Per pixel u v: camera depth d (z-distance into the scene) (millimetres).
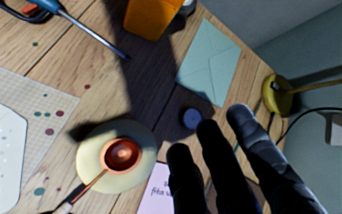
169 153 101
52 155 216
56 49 233
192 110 319
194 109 322
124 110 268
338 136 387
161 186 275
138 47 293
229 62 397
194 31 362
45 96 219
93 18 262
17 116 202
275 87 443
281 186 72
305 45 630
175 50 331
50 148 216
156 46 311
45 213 206
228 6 757
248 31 838
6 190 190
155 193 268
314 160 410
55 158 217
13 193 193
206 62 363
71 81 237
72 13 248
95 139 189
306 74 559
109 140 196
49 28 232
